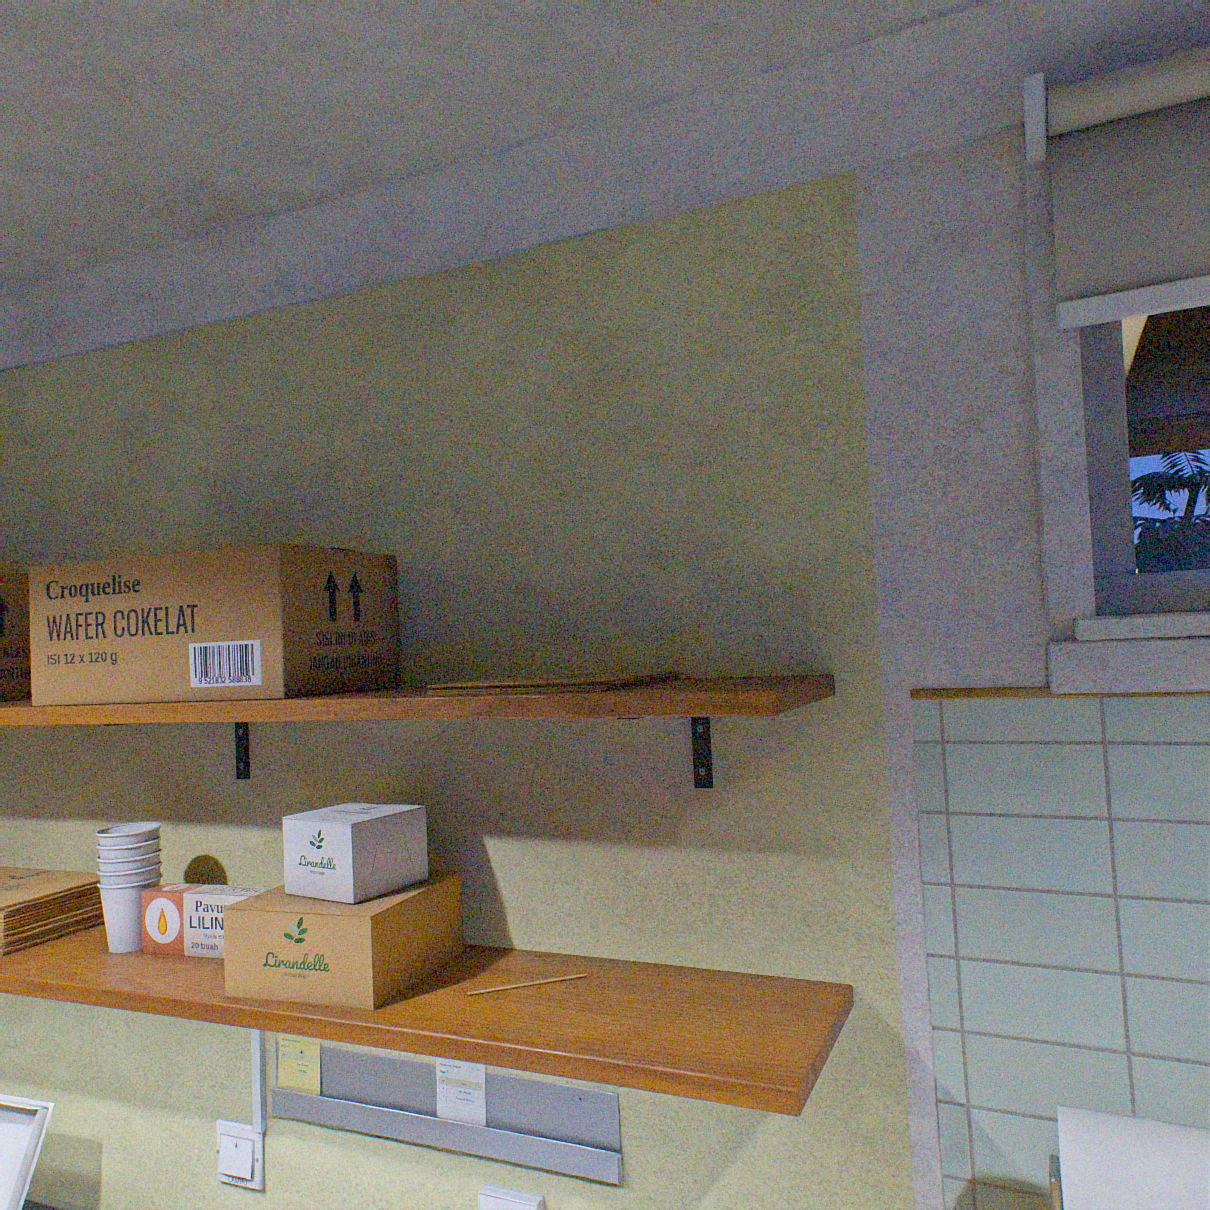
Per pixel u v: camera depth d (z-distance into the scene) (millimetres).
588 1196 1189
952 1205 1013
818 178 1086
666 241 1161
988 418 1008
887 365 1052
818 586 1080
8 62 975
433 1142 1268
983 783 1004
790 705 879
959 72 992
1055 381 972
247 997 1106
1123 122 938
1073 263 949
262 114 1076
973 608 1012
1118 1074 952
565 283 1217
